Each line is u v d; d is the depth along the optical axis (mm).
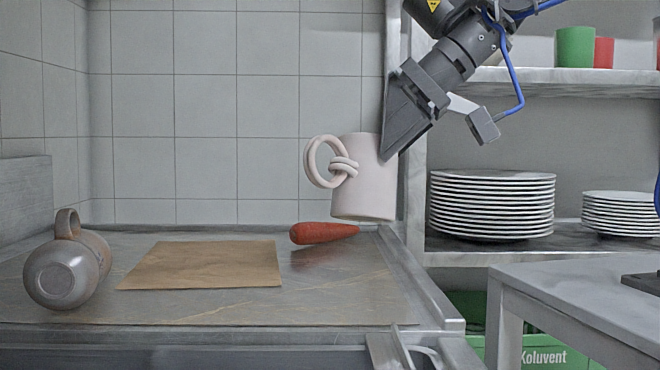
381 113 1299
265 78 1282
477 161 1320
